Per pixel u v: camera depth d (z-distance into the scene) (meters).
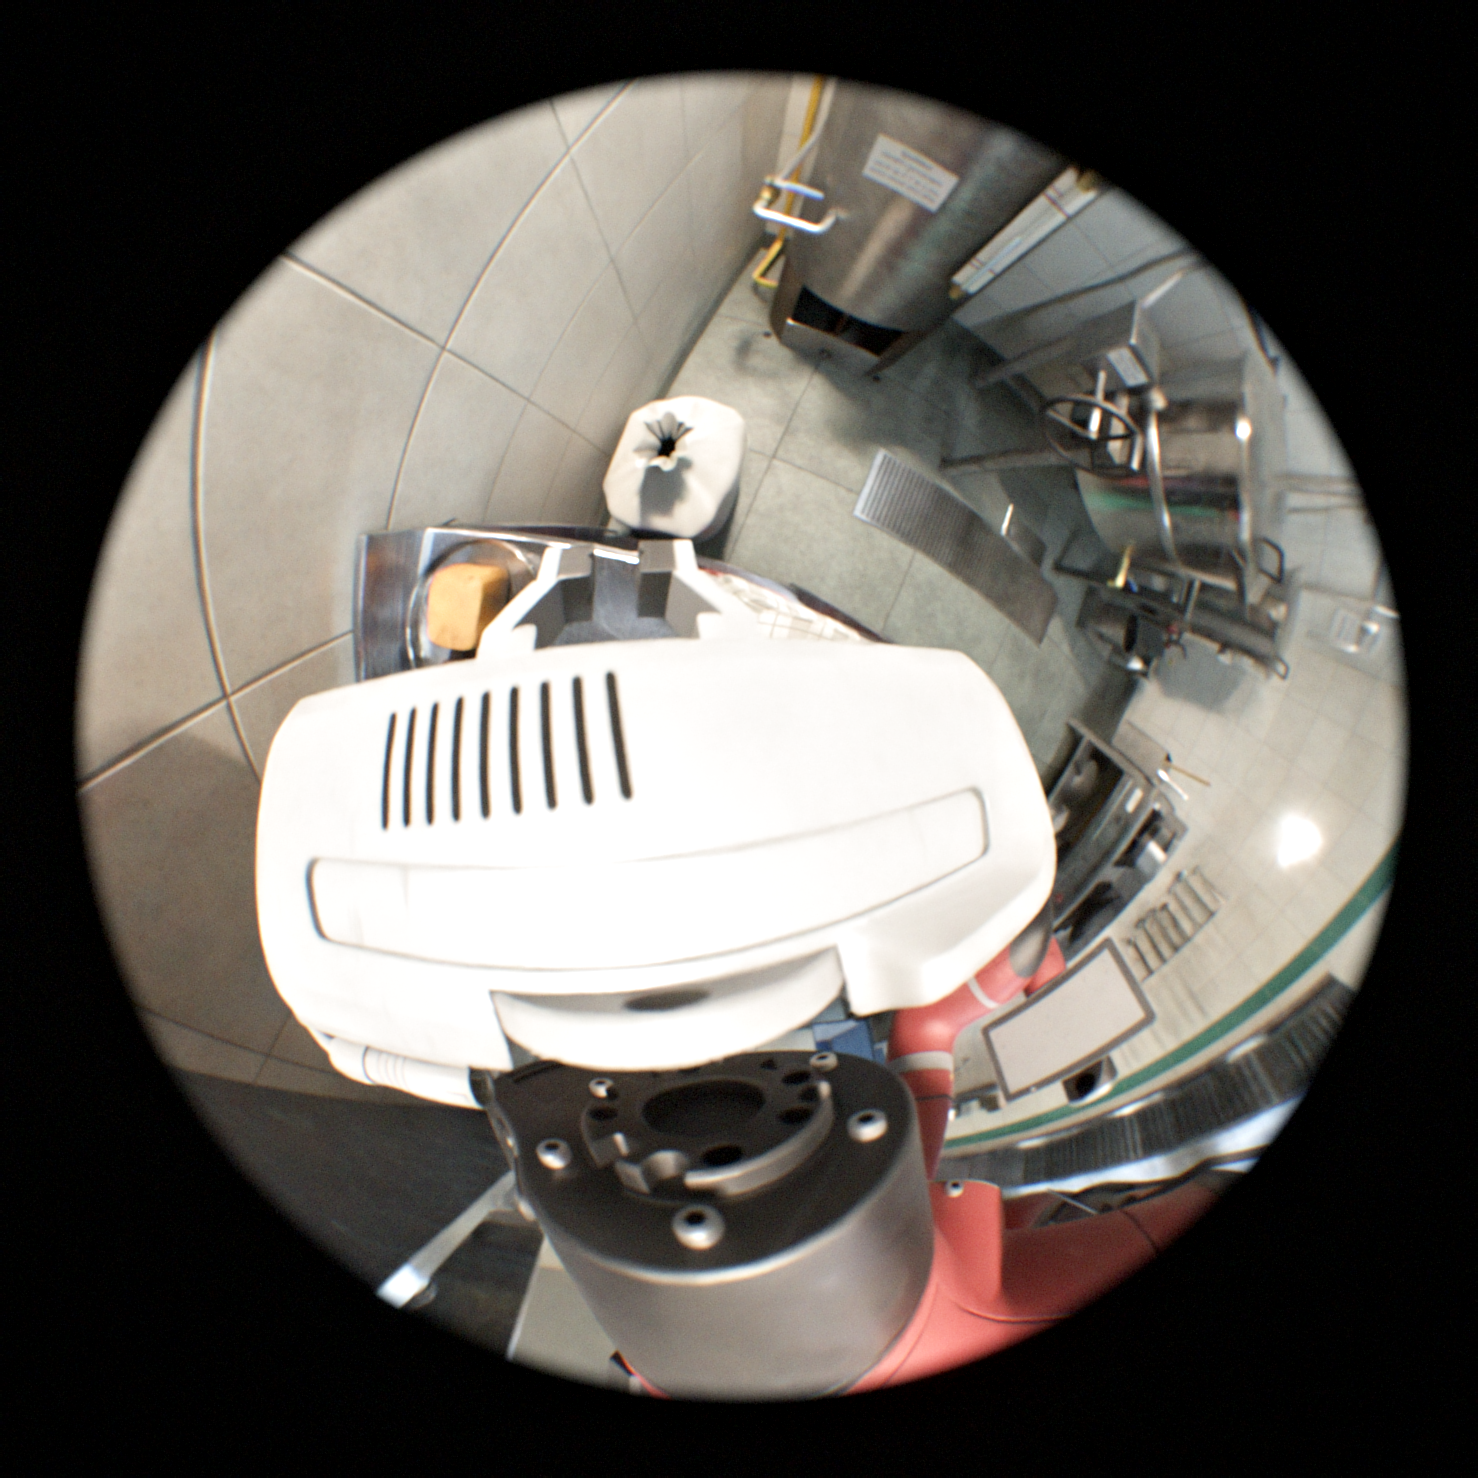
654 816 0.051
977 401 0.693
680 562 0.089
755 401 0.774
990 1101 0.922
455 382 0.136
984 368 0.591
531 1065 0.059
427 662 0.303
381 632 0.217
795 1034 3.098
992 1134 0.800
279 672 0.099
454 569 0.224
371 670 0.217
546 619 0.081
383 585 0.195
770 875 0.054
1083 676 1.307
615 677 0.059
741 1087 0.051
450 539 0.243
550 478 0.475
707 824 0.053
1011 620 1.164
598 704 0.056
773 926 0.050
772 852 0.056
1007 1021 0.301
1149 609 0.981
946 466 0.847
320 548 0.105
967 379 0.639
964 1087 1.299
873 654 0.078
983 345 0.487
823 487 0.941
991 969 0.317
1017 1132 0.672
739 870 0.053
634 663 0.061
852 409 0.783
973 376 0.616
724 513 0.807
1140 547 0.398
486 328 0.110
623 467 0.552
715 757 0.058
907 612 1.157
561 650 0.060
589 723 0.054
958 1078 1.405
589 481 0.650
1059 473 0.794
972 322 0.403
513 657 0.057
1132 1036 0.114
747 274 0.438
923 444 0.835
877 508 0.974
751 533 1.015
